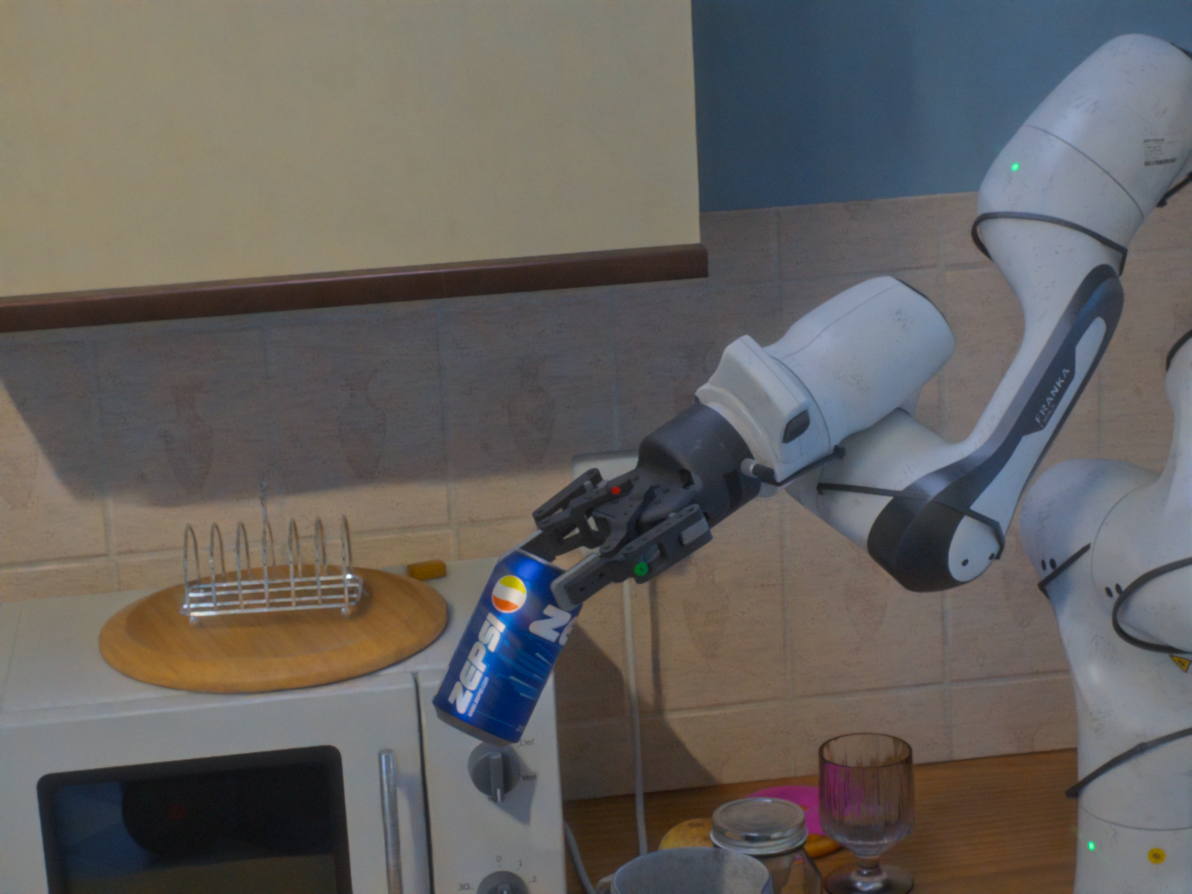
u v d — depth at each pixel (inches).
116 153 72.23
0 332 72.03
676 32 73.71
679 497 64.76
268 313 74.05
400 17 72.43
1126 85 69.46
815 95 87.26
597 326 87.89
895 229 88.58
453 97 73.24
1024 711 94.08
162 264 73.23
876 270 88.86
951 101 88.03
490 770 75.81
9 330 72.05
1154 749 71.98
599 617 90.65
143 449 86.64
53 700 75.87
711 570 90.83
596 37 73.40
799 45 86.73
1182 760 72.05
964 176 88.79
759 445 65.98
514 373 87.88
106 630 80.11
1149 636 73.69
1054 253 68.69
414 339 87.05
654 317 88.11
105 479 86.71
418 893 77.60
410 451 88.05
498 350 87.59
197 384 86.34
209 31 71.74
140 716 74.84
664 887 73.28
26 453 86.08
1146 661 73.35
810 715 92.85
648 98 74.08
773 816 77.13
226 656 76.74
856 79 87.33
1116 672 73.07
